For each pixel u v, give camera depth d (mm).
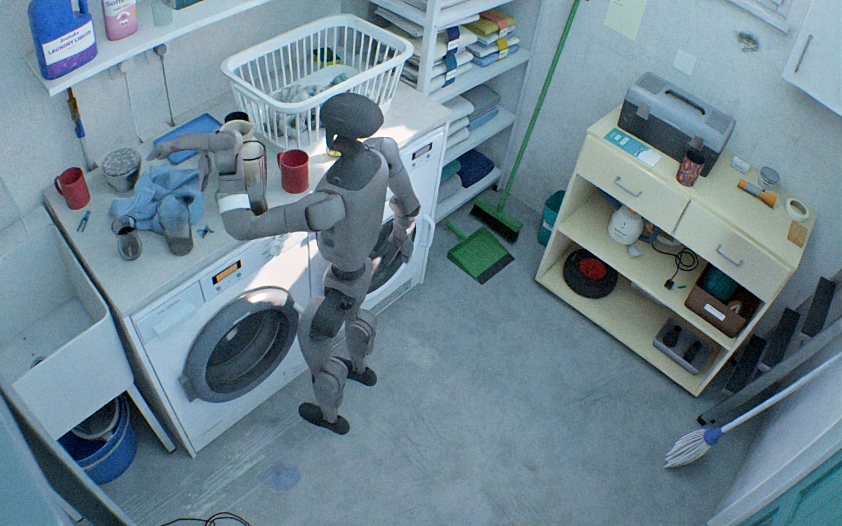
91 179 1631
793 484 1613
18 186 1492
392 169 1584
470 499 2045
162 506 1844
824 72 1562
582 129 2658
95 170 1659
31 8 1066
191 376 1679
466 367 2433
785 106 1928
